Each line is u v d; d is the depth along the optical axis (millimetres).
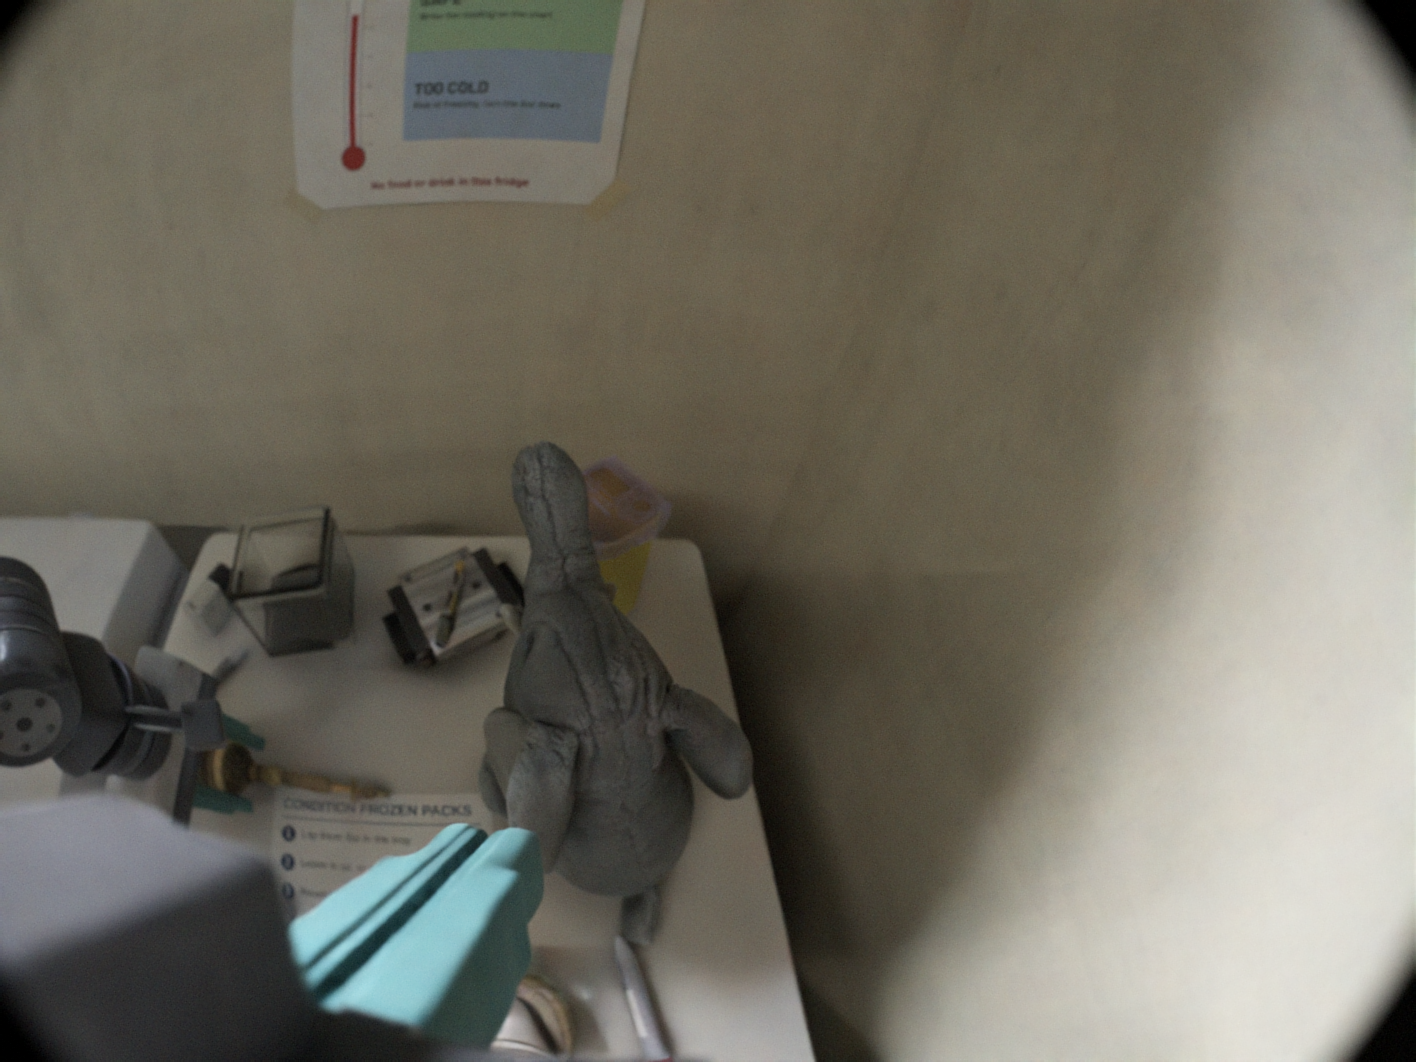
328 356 478
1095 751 270
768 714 807
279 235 368
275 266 389
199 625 394
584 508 305
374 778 374
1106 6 183
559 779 243
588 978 309
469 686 455
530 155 385
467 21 282
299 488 593
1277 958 98
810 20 324
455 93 327
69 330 319
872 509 554
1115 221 245
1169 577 232
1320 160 95
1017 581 356
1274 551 165
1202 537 211
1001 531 374
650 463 681
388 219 395
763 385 620
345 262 412
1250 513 180
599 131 381
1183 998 143
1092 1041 188
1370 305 94
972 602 404
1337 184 91
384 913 73
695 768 297
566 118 366
